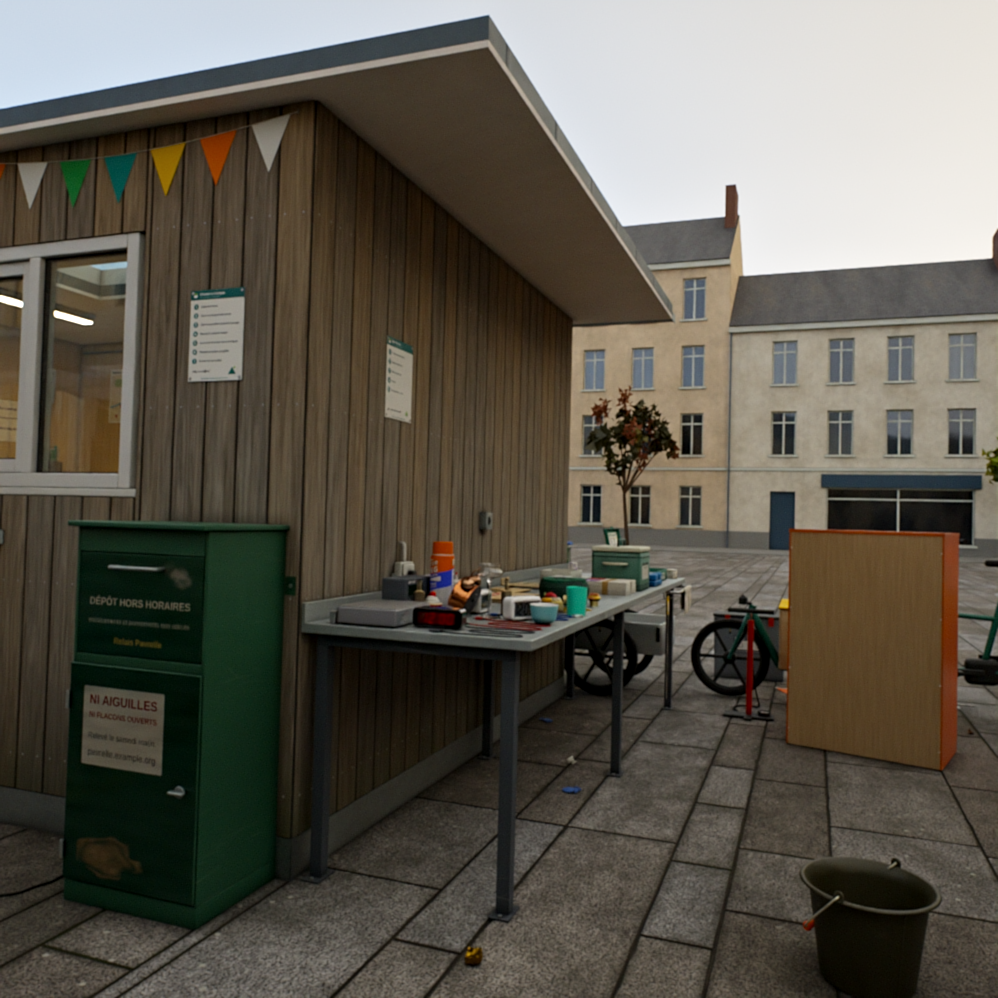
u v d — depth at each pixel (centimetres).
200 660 227.4
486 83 250.9
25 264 306.7
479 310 393.2
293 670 258.5
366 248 293.6
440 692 358.1
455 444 369.2
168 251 281.2
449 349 361.6
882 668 408.2
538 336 477.5
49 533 294.5
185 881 225.0
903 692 402.3
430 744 349.4
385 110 269.4
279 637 258.5
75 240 296.2
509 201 344.0
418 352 333.4
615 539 498.6
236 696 239.5
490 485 410.0
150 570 229.2
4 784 297.3
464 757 384.7
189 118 278.6
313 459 264.5
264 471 264.8
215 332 272.9
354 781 291.4
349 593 286.3
